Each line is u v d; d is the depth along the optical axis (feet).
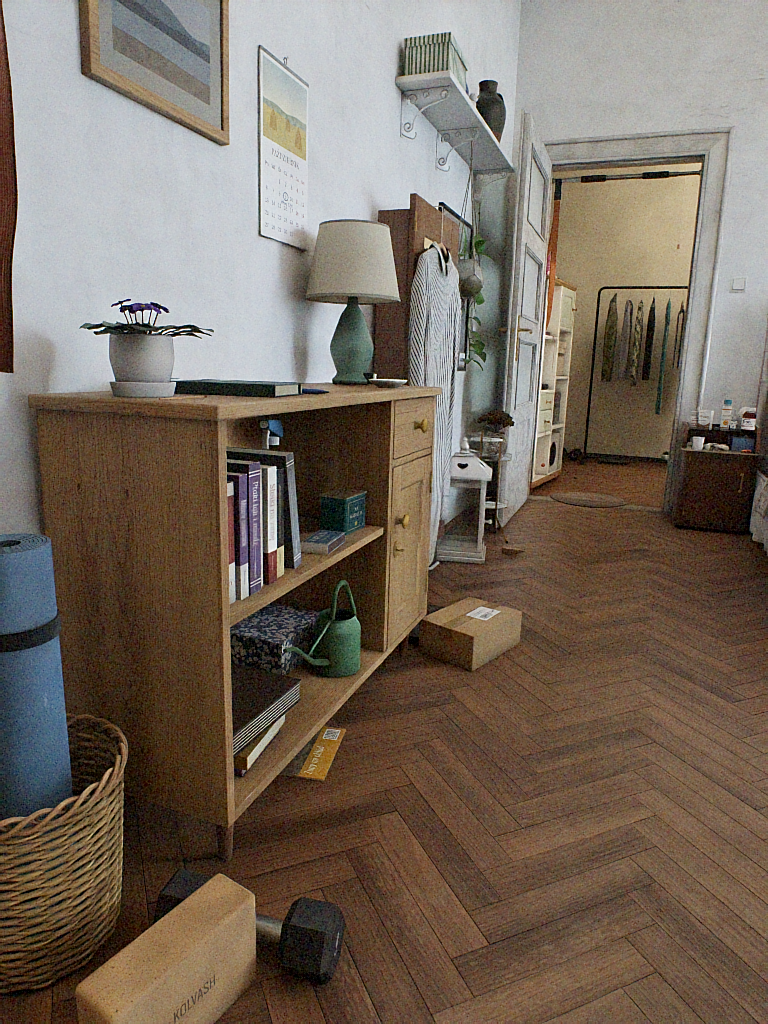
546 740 5.171
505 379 11.310
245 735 3.772
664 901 3.607
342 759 4.850
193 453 3.146
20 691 2.818
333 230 5.608
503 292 13.998
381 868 3.803
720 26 11.725
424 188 8.826
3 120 2.909
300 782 4.569
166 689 3.495
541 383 14.676
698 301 12.648
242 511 3.559
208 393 3.770
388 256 5.745
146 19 3.894
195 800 3.572
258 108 5.136
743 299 12.416
